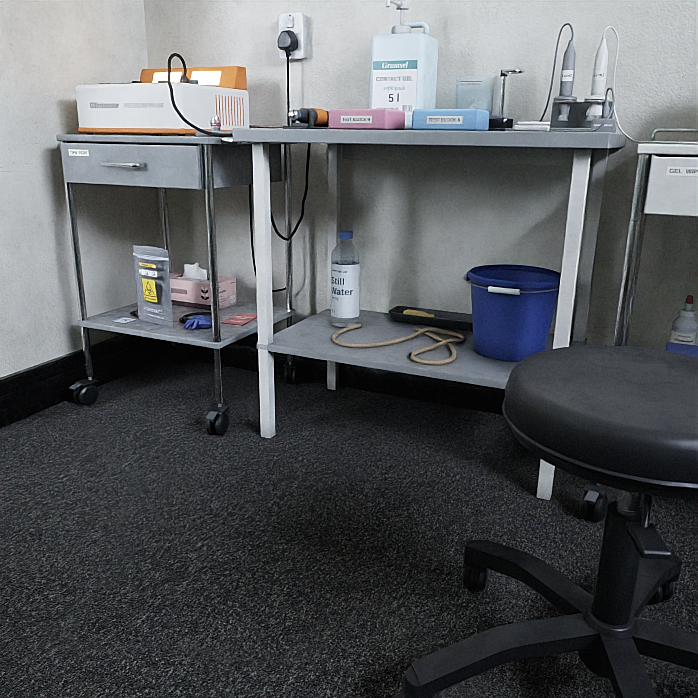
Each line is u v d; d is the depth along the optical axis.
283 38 1.913
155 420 1.926
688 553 1.342
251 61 2.053
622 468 0.711
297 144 2.064
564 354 0.940
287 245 2.058
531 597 1.207
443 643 1.094
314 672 1.031
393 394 2.128
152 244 2.348
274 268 2.218
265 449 1.759
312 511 1.472
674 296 1.736
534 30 1.705
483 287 1.579
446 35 1.797
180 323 1.951
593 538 1.388
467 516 1.461
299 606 1.175
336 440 1.817
